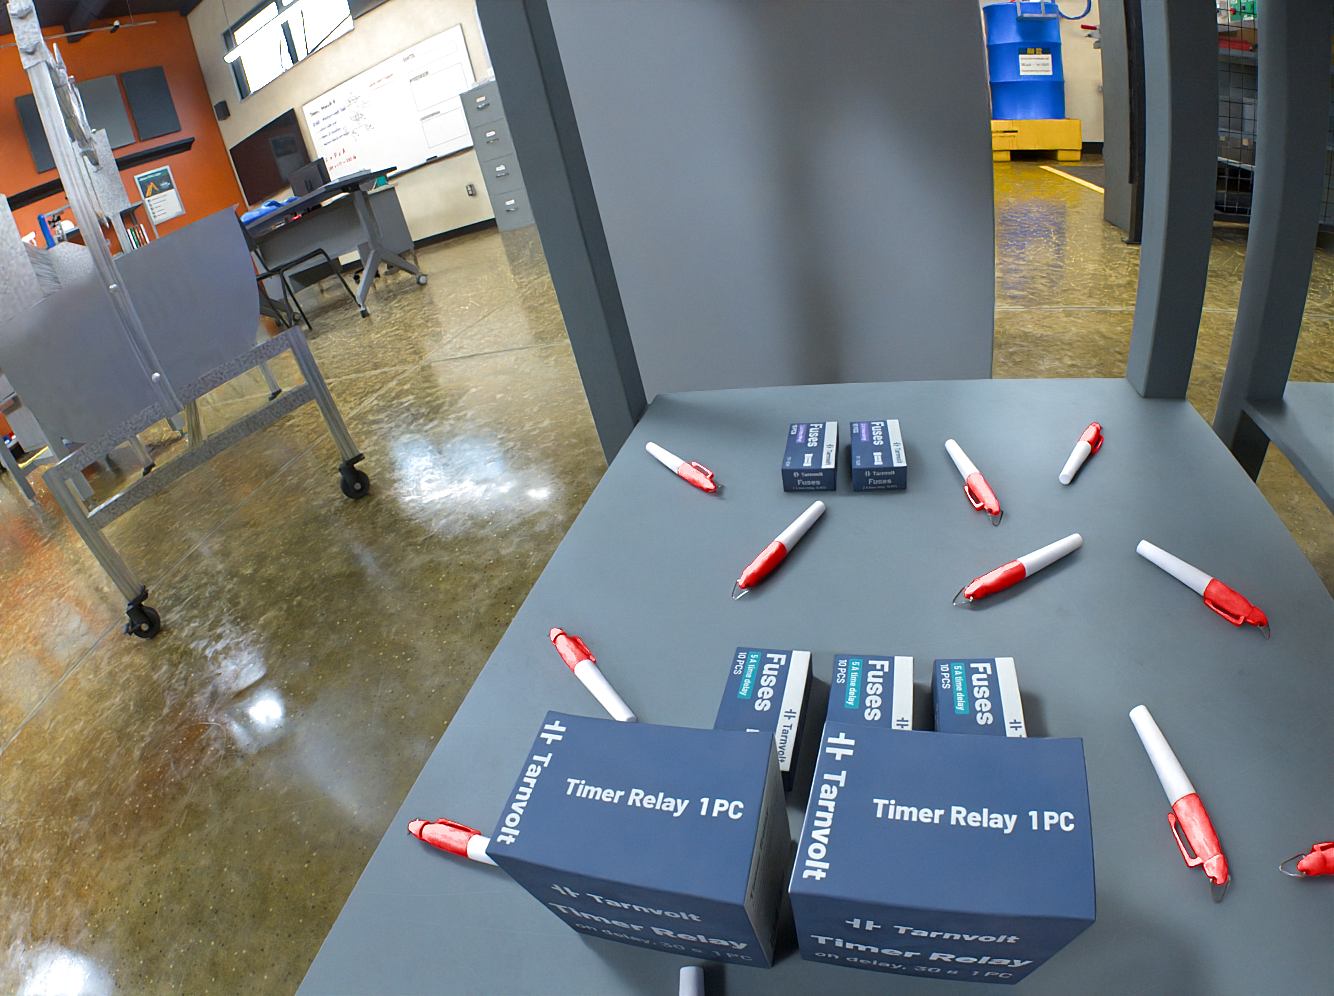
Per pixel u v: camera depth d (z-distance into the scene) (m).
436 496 1.039
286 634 0.784
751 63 0.635
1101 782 0.223
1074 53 3.431
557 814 0.181
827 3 0.566
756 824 0.166
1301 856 0.152
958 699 0.261
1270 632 0.248
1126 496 0.374
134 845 0.482
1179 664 0.256
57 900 0.404
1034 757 0.160
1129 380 0.501
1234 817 0.182
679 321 0.878
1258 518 0.317
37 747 0.631
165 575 1.028
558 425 1.176
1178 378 0.450
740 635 0.357
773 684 0.295
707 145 0.713
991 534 0.379
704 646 0.356
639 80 0.680
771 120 0.672
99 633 0.891
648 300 0.871
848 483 0.462
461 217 5.766
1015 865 0.135
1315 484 0.328
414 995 0.201
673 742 0.198
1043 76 3.204
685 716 0.315
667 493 0.503
